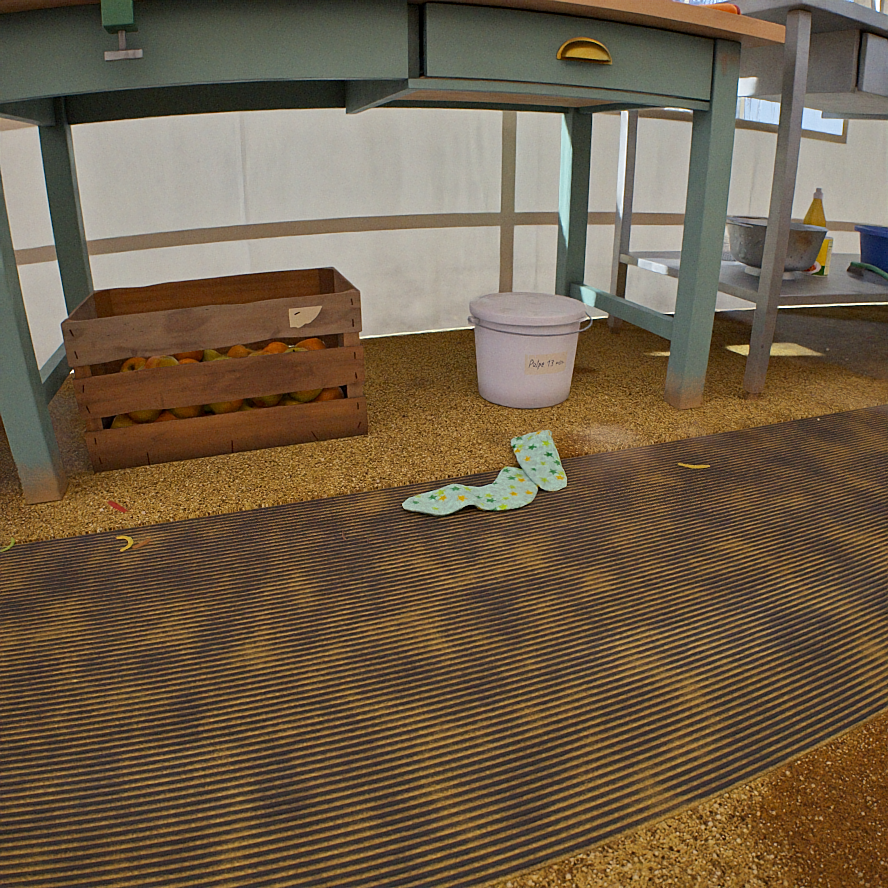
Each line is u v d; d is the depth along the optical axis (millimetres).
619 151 1659
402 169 1657
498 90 935
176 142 1442
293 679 632
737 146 1952
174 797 494
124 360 1261
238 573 800
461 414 1282
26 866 417
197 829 468
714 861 440
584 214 1622
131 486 1004
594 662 658
